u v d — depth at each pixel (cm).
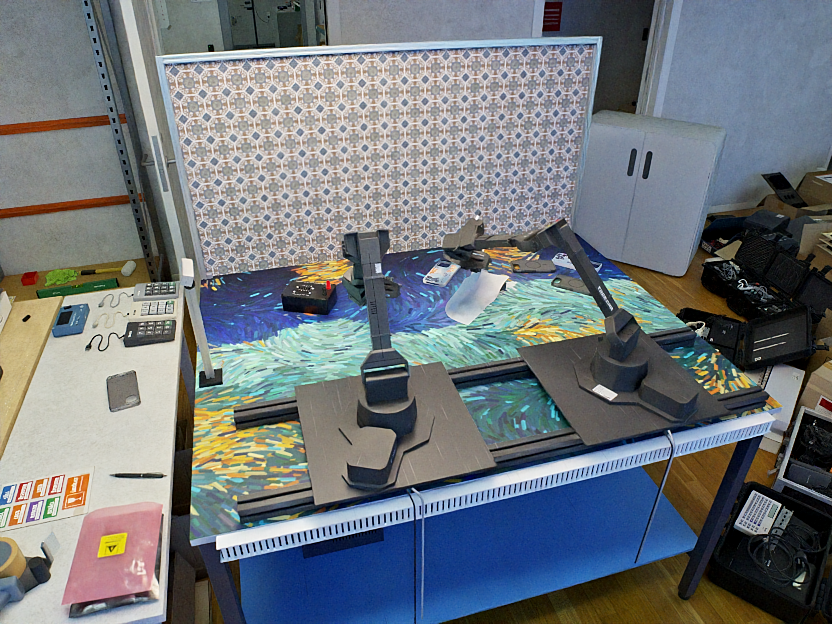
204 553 117.6
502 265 209.6
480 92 196.0
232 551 113.7
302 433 131.9
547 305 186.7
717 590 192.6
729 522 201.7
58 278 326.9
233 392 151.0
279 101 180.3
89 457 144.1
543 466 130.0
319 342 169.8
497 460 127.3
